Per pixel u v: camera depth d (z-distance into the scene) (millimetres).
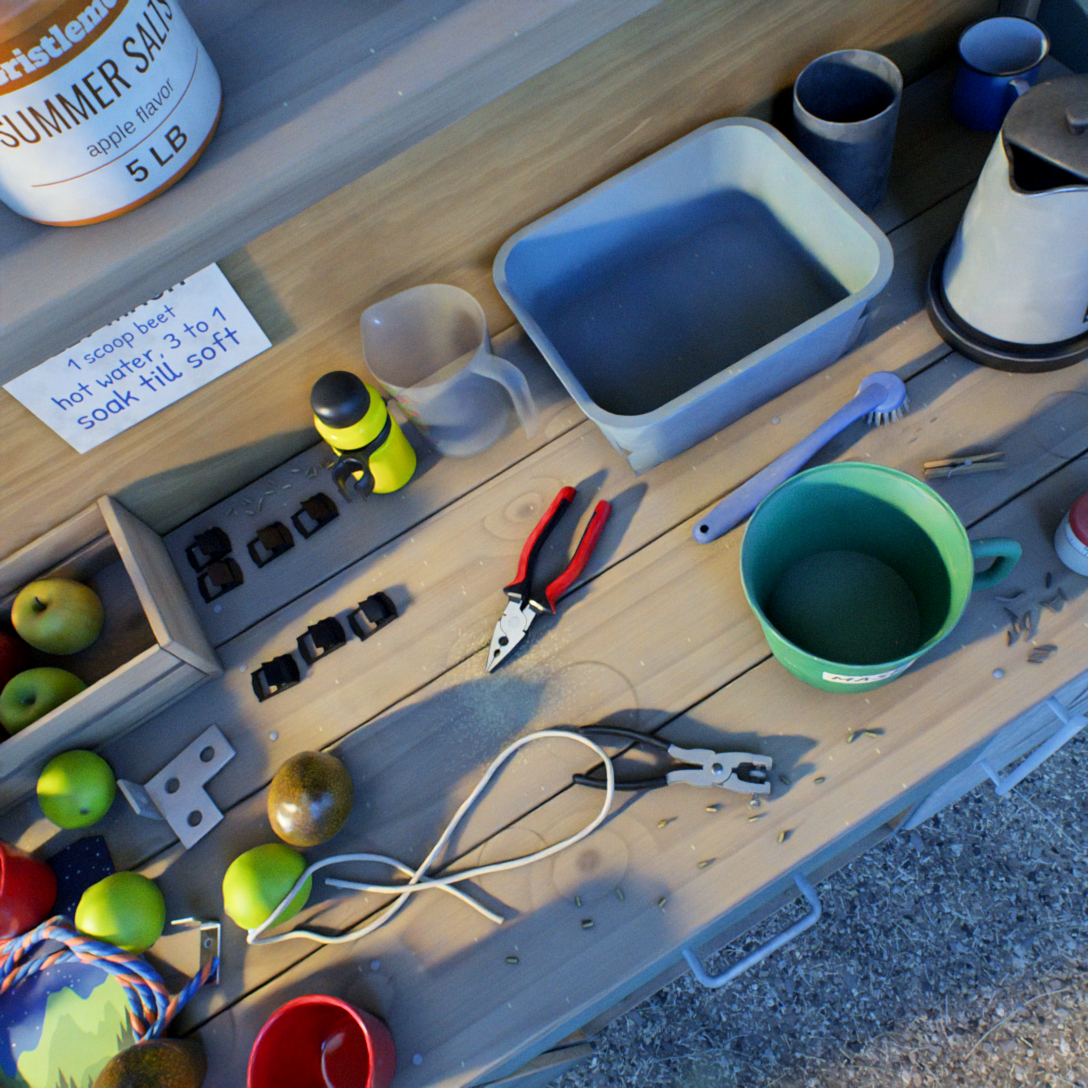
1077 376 929
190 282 827
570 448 1001
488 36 537
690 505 948
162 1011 818
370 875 855
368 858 855
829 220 936
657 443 918
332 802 818
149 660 883
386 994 811
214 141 543
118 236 525
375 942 830
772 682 860
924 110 1101
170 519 1044
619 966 787
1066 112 764
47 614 942
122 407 891
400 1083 780
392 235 907
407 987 810
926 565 821
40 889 868
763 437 965
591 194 975
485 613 940
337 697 932
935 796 1312
